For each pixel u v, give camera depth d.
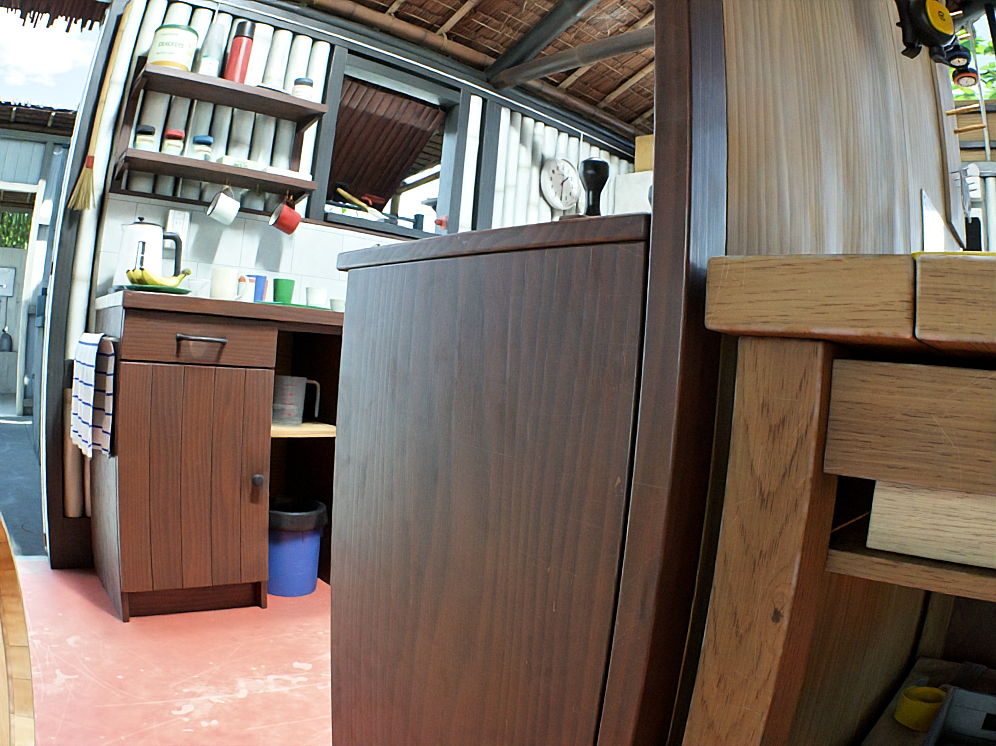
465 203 2.848
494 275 0.523
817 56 0.561
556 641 0.461
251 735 1.131
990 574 0.329
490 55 2.975
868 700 0.959
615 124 3.551
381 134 2.767
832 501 0.405
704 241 0.408
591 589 0.442
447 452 0.556
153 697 1.184
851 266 0.327
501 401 0.512
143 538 1.544
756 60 0.460
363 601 0.645
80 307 1.807
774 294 0.362
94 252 1.883
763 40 0.470
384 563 0.619
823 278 0.340
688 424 0.407
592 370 0.450
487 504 0.519
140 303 1.493
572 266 0.465
